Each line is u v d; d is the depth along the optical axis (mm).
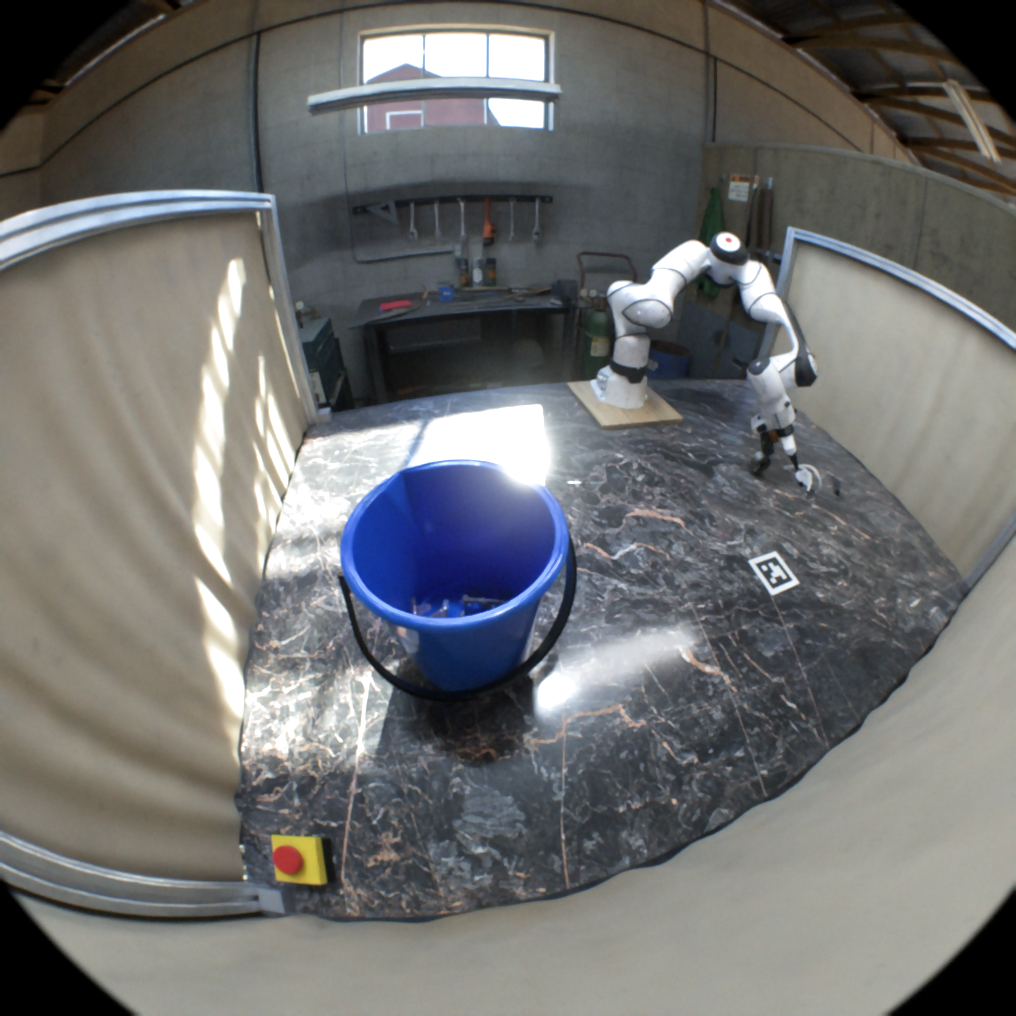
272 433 847
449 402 1226
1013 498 406
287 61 874
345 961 135
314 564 725
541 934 190
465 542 630
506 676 518
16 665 102
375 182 1667
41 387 163
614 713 517
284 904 248
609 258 2332
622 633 621
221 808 322
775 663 551
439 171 1717
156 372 387
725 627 617
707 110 1522
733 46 1028
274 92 1013
